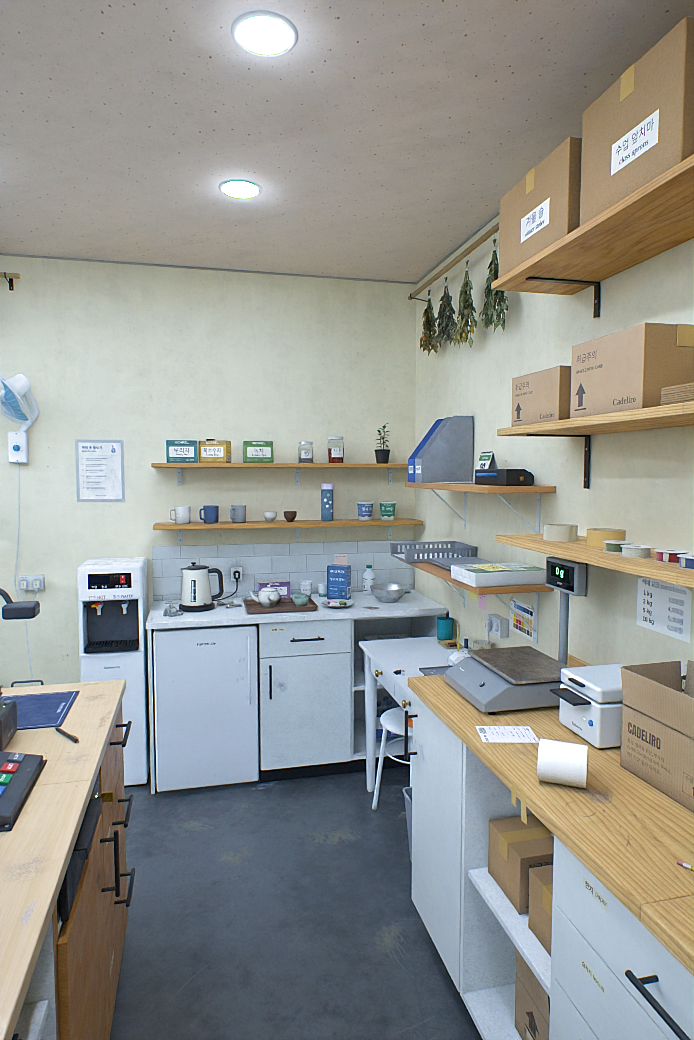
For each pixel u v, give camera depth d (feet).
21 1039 3.516
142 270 11.033
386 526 12.366
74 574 11.120
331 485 11.585
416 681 6.956
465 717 5.938
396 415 12.258
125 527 11.261
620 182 4.919
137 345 11.098
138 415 11.182
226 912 7.497
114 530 11.222
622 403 5.094
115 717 5.947
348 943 7.005
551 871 5.015
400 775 10.875
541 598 7.923
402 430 12.306
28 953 2.944
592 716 5.272
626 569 4.974
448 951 6.196
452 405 10.564
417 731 6.976
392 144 7.012
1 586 10.865
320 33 5.235
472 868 5.837
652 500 5.965
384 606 10.976
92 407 11.000
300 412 11.830
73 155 7.255
